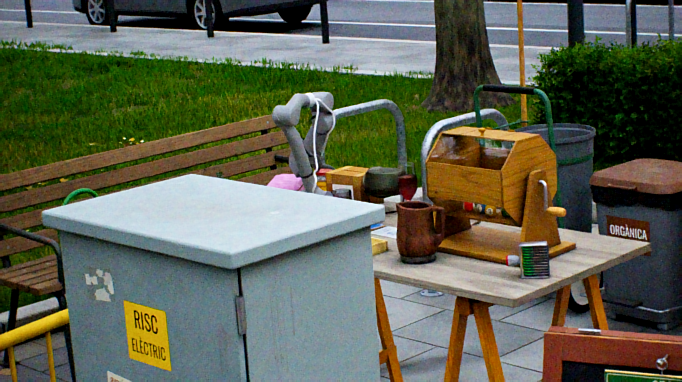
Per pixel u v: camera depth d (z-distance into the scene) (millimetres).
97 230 2415
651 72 8316
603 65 8396
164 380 2396
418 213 4306
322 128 4825
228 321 2233
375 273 4311
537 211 4287
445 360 5715
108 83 13652
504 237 4507
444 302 6478
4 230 5798
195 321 2297
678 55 8146
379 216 2397
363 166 9024
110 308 2471
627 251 4325
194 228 2330
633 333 3079
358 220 2360
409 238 4318
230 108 11431
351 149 9631
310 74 13478
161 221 2394
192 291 2286
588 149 6207
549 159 4361
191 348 2320
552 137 5953
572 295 6119
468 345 5875
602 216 5954
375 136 9953
